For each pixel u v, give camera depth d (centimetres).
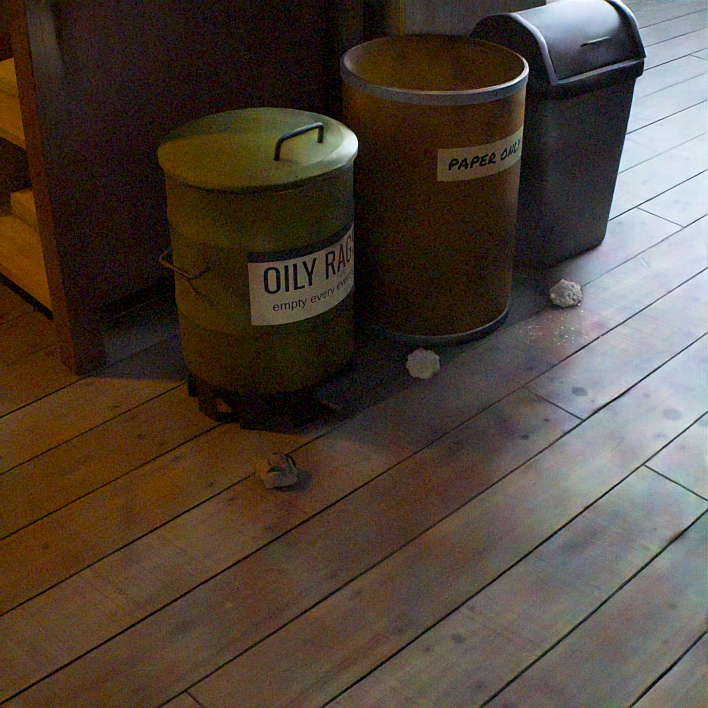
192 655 143.2
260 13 194.3
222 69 194.0
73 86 173.6
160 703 136.2
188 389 191.6
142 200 194.2
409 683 139.5
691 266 231.8
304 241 165.4
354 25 207.4
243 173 158.4
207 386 182.9
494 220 194.3
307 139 166.8
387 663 142.3
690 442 181.1
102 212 189.0
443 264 194.9
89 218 187.5
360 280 204.2
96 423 185.4
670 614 148.8
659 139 291.5
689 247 239.1
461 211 189.5
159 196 196.5
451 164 183.8
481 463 176.8
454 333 203.8
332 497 170.0
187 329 179.9
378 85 179.2
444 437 182.5
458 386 194.6
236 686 138.9
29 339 207.3
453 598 152.1
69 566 156.7
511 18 202.3
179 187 163.6
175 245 172.6
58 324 193.9
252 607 150.6
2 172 224.3
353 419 186.6
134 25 176.6
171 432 183.5
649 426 184.8
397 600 151.9
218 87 195.1
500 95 179.9
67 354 196.3
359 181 192.9
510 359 201.7
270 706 136.2
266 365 176.2
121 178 188.8
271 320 171.4
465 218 190.5
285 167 159.7
